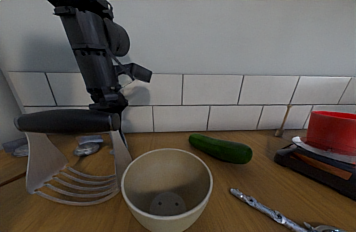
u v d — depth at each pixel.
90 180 0.201
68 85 0.331
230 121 0.413
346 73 0.391
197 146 0.284
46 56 0.310
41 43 0.299
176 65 0.342
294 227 0.131
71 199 0.168
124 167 0.167
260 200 0.168
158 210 0.150
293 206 0.160
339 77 0.384
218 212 0.152
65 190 0.182
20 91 0.327
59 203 0.162
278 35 0.334
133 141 0.343
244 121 0.417
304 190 0.185
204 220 0.143
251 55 0.348
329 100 0.412
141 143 0.331
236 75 0.358
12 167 0.232
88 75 0.188
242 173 0.220
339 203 0.165
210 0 0.294
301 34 0.338
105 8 0.176
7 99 0.324
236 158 0.212
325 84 0.389
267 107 0.404
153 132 0.409
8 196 0.172
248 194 0.177
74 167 0.233
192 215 0.088
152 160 0.170
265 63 0.359
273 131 0.426
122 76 0.334
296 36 0.338
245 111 0.403
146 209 0.145
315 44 0.350
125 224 0.138
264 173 0.220
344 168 0.182
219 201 0.166
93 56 0.178
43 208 0.155
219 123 0.412
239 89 0.373
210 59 0.343
